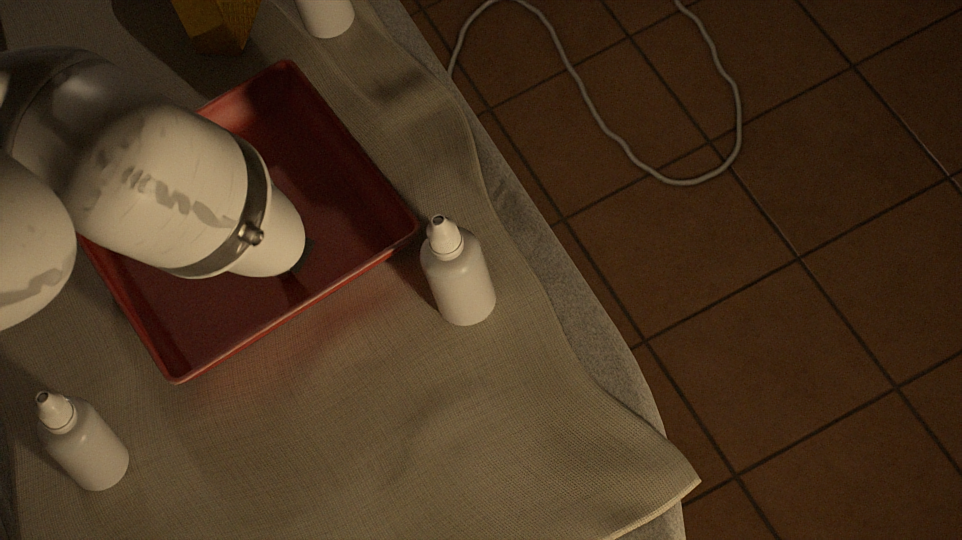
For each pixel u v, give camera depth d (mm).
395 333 1163
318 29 1296
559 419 1110
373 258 1154
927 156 2223
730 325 2147
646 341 2159
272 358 1172
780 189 2234
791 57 2337
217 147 905
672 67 2364
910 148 2231
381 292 1182
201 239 914
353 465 1120
